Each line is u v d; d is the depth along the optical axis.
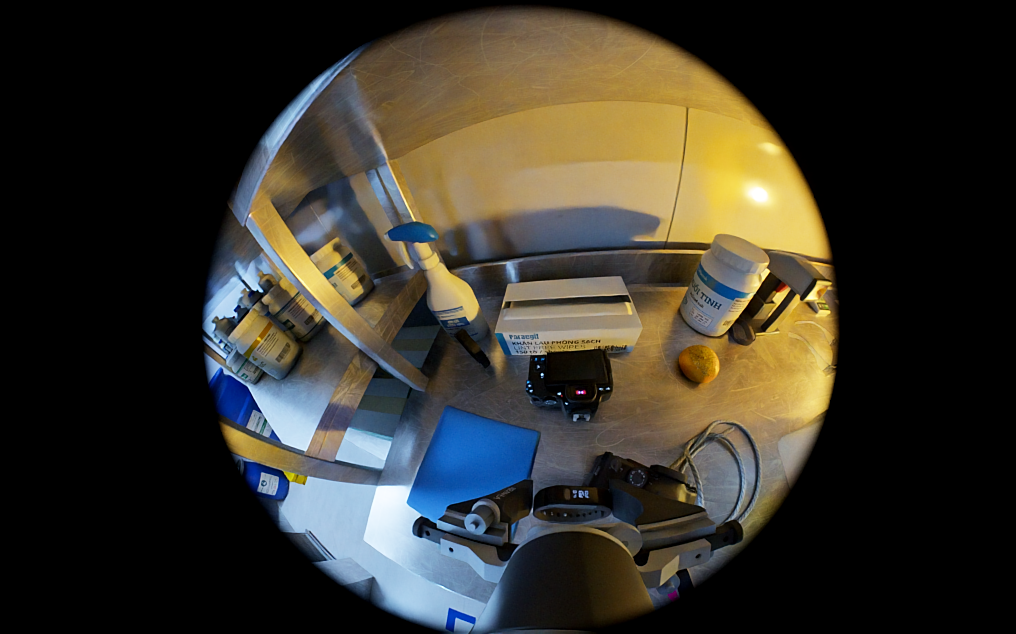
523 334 0.309
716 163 0.218
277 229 0.102
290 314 0.309
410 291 0.383
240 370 0.257
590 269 0.401
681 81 0.070
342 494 0.810
